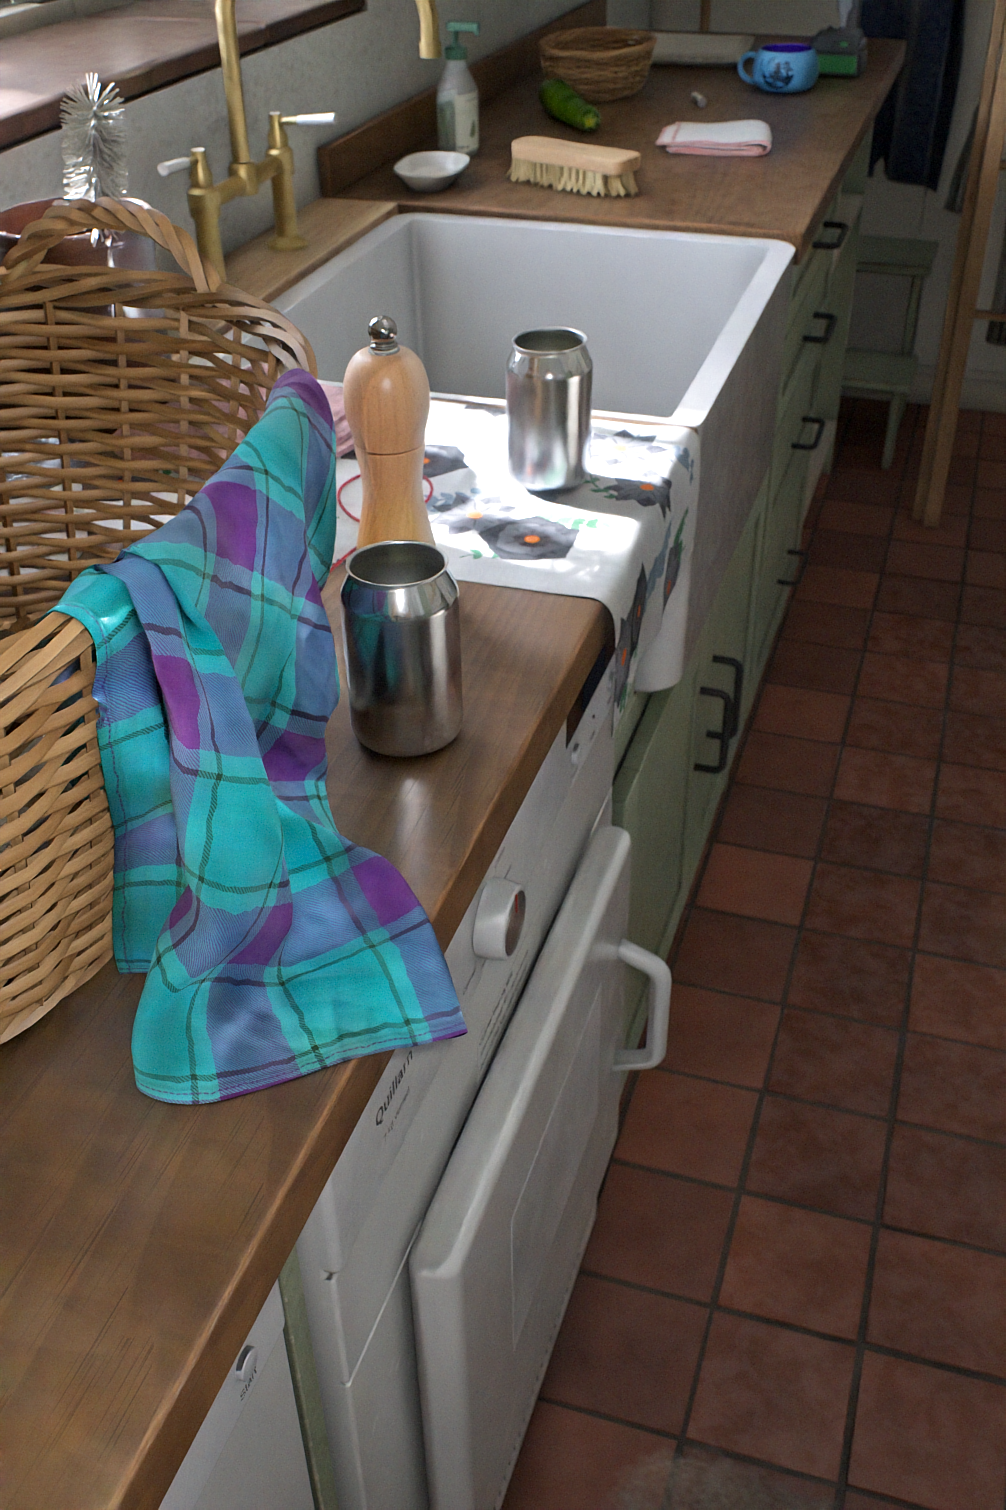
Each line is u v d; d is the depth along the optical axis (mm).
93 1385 514
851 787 2341
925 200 3411
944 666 2641
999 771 2375
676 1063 1858
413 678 790
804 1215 1664
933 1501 1389
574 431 1081
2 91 1340
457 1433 971
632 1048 1662
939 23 3086
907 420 3591
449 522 1077
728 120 2212
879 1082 1828
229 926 599
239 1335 562
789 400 2090
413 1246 880
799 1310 1563
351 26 1870
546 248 1778
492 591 991
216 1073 628
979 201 2713
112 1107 620
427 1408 961
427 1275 870
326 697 717
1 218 1176
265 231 1730
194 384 1318
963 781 2351
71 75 1401
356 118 1932
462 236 1802
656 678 1398
